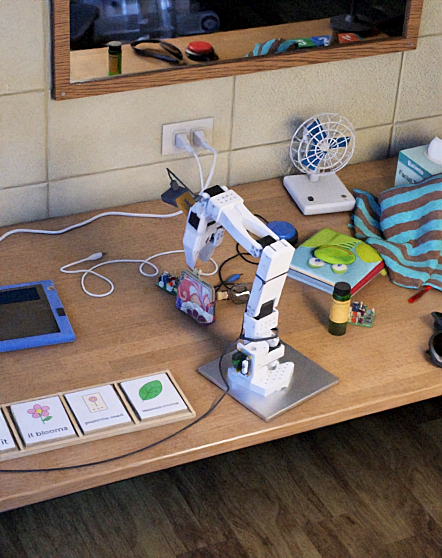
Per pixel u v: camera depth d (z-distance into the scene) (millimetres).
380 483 3156
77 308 2393
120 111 2611
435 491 3143
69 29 2447
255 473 3160
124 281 2477
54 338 2288
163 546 2938
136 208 2707
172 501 3062
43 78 2498
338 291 2318
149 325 2362
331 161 2917
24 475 2012
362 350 2335
